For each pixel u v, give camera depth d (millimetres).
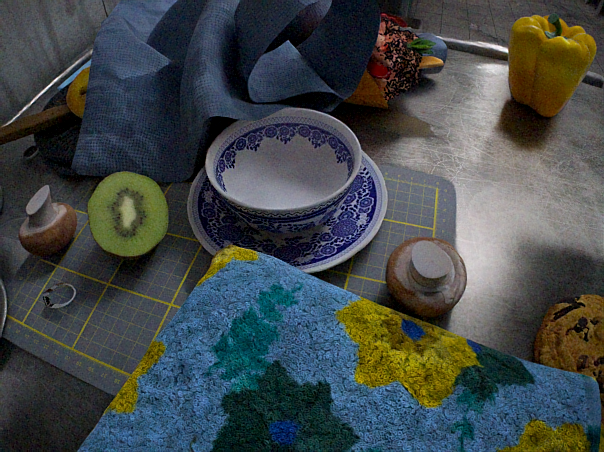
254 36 245
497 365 176
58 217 250
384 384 169
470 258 250
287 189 277
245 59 258
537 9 2822
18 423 185
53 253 252
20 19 378
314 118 269
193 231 247
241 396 167
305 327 185
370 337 184
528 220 268
